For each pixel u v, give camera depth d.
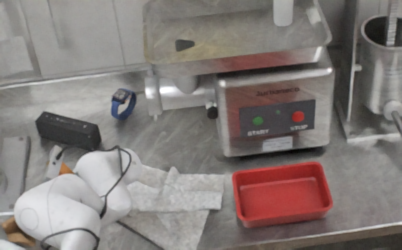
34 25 1.852
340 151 1.782
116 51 1.940
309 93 1.628
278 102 1.640
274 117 1.669
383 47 1.660
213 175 1.748
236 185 1.687
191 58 1.604
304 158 1.775
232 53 1.606
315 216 1.607
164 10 1.718
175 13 1.724
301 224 1.617
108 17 1.859
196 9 1.723
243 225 1.622
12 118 1.984
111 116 1.955
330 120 1.704
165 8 1.715
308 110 1.663
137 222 1.640
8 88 1.972
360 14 1.924
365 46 1.715
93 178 1.327
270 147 1.742
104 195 1.253
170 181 1.712
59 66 1.958
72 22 1.858
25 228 1.087
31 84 1.970
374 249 2.304
